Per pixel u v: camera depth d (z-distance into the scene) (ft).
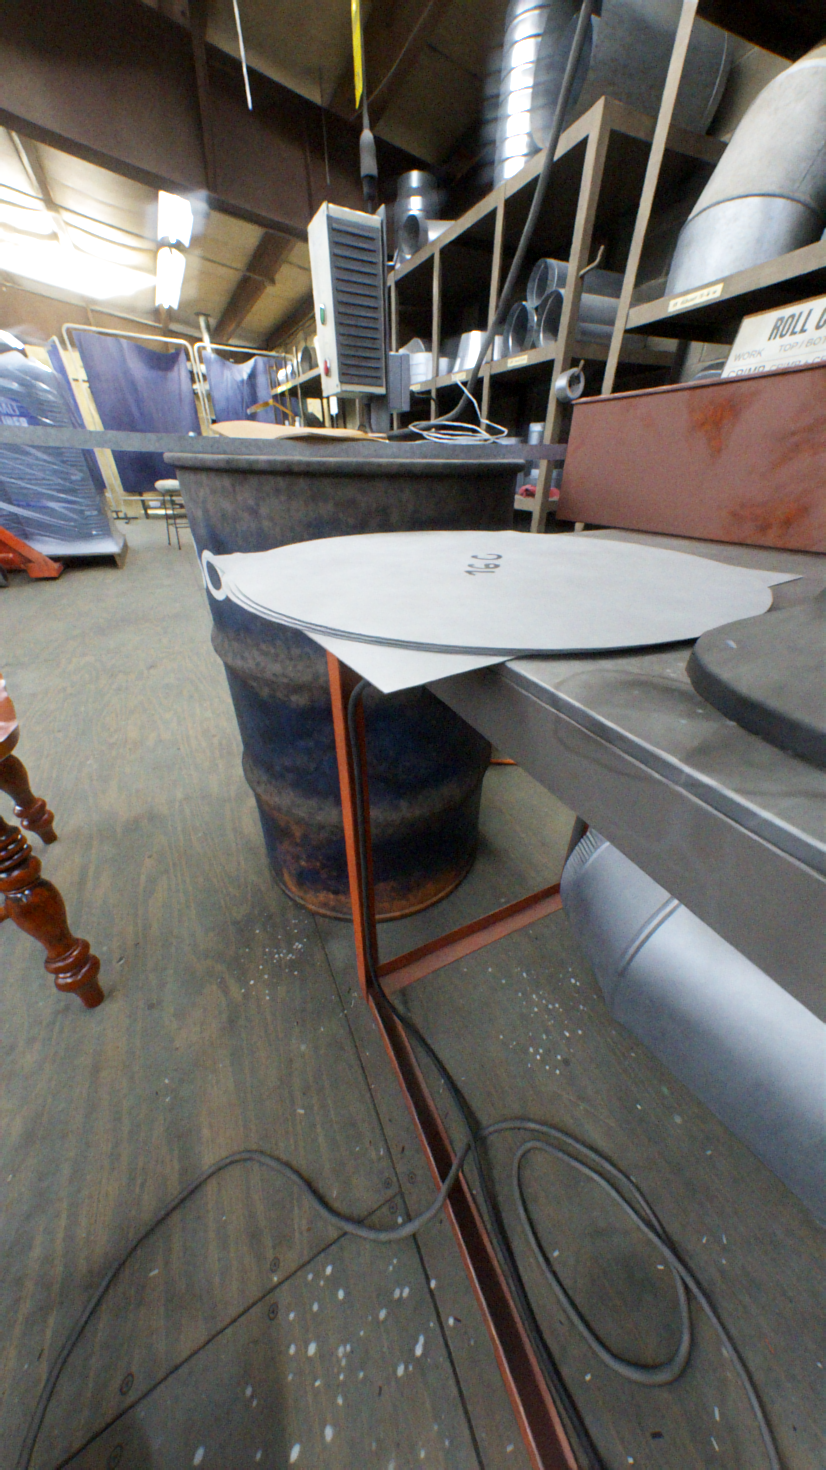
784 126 4.561
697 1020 1.866
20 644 7.809
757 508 1.575
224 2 8.660
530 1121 2.290
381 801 2.665
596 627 0.786
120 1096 2.397
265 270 17.803
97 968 2.683
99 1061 2.529
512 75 6.827
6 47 8.198
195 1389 1.727
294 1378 1.736
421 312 12.136
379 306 3.247
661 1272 1.941
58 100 8.556
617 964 2.102
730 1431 1.692
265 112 9.569
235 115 9.421
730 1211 2.089
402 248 10.093
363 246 3.061
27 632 8.322
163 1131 2.278
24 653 7.472
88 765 4.845
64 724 5.566
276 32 8.865
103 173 13.846
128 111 8.886
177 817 4.160
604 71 5.737
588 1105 2.369
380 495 1.825
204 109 8.693
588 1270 1.934
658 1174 2.170
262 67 9.591
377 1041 2.594
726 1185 2.154
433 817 2.888
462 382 9.626
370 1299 1.865
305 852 2.978
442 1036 2.618
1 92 8.322
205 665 7.177
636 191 7.259
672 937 1.933
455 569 1.194
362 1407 1.693
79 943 2.612
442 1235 1.996
